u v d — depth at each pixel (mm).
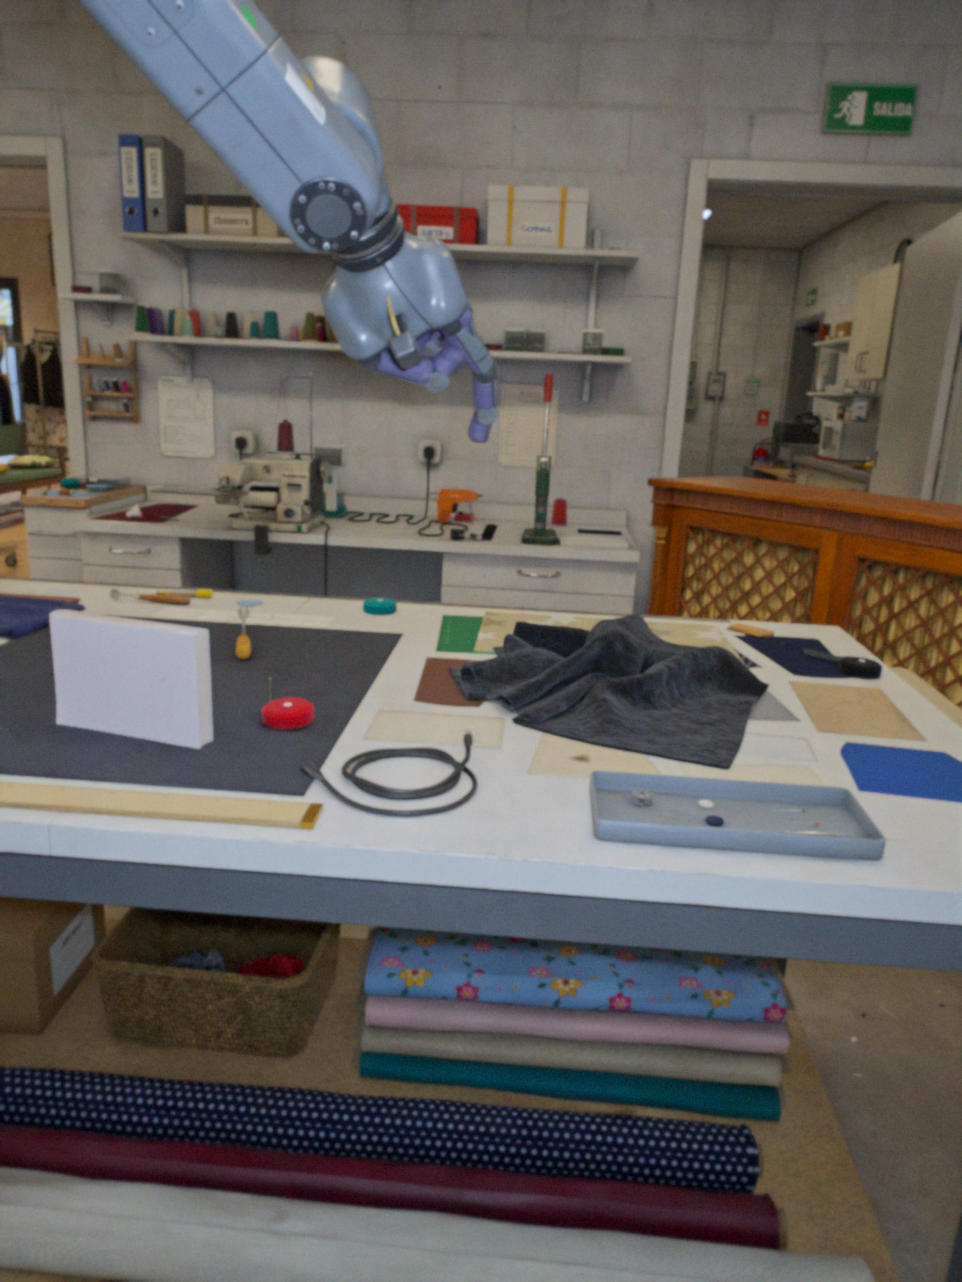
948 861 824
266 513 3216
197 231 3155
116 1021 1529
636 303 3331
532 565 3038
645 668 1251
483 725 1100
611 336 3367
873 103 3101
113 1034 1547
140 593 1679
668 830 820
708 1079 1428
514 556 3034
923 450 3676
